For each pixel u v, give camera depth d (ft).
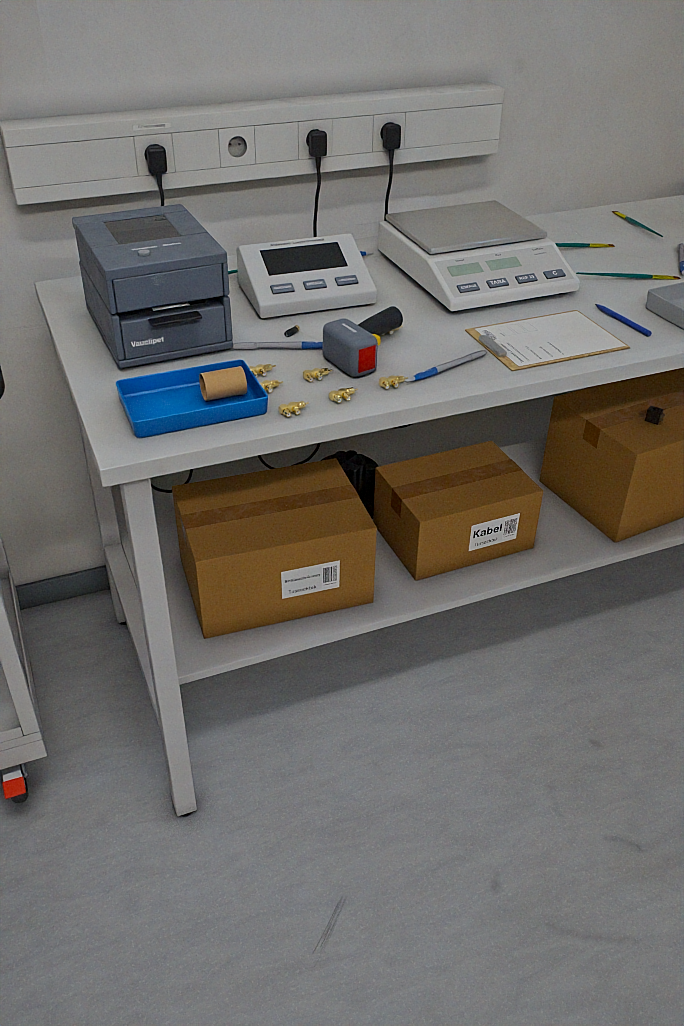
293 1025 4.830
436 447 8.106
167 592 6.312
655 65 6.763
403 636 7.165
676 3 6.543
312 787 6.027
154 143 5.523
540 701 6.651
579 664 6.951
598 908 5.379
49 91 5.338
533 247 5.615
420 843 5.706
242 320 5.239
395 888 5.462
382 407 4.476
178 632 6.001
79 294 5.495
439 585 6.411
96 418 4.354
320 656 6.979
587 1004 4.938
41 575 7.270
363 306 5.416
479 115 6.229
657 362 4.958
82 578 7.393
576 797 5.994
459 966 5.093
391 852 5.653
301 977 5.031
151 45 5.405
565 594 7.586
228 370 4.432
